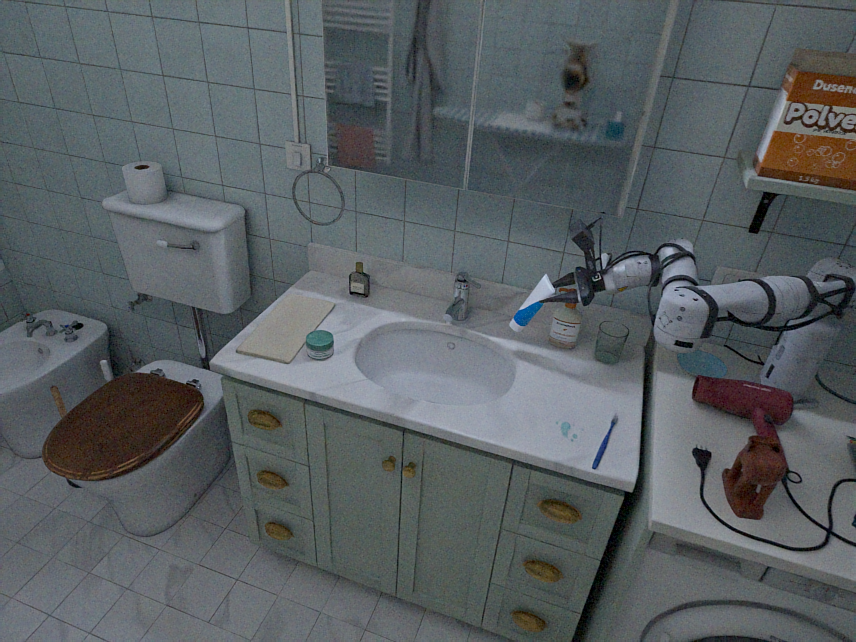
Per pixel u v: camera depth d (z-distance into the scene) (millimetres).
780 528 1062
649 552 1217
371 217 1706
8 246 2342
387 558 1660
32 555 1908
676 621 1256
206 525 2037
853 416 1334
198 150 1790
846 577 985
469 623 1690
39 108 1917
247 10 1511
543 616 1568
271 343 1507
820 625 1173
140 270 1904
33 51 1806
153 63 1685
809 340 1257
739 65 1218
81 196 2060
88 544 1952
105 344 2308
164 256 1831
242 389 1489
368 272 1785
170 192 1871
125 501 1821
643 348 1597
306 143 1653
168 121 1772
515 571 1510
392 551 1634
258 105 1642
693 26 1210
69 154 1976
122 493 1757
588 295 1341
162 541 1976
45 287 2399
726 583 1189
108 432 1755
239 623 1759
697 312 1017
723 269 1435
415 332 1678
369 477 1512
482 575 1552
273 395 1460
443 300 1747
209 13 1550
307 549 1778
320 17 1457
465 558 1552
